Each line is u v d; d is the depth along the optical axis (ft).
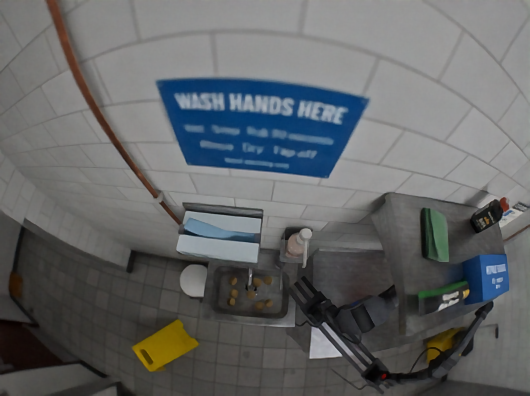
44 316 3.621
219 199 1.767
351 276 2.995
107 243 4.237
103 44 0.500
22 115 0.645
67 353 3.210
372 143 1.007
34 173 1.495
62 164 1.336
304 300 3.291
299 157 1.149
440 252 1.109
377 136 0.955
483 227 1.164
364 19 0.456
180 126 0.974
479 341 2.889
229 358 4.500
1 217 3.258
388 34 0.480
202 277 4.410
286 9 0.475
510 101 0.410
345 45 0.569
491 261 0.918
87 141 1.080
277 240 2.752
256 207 1.855
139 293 5.077
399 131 0.894
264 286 3.397
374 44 0.536
